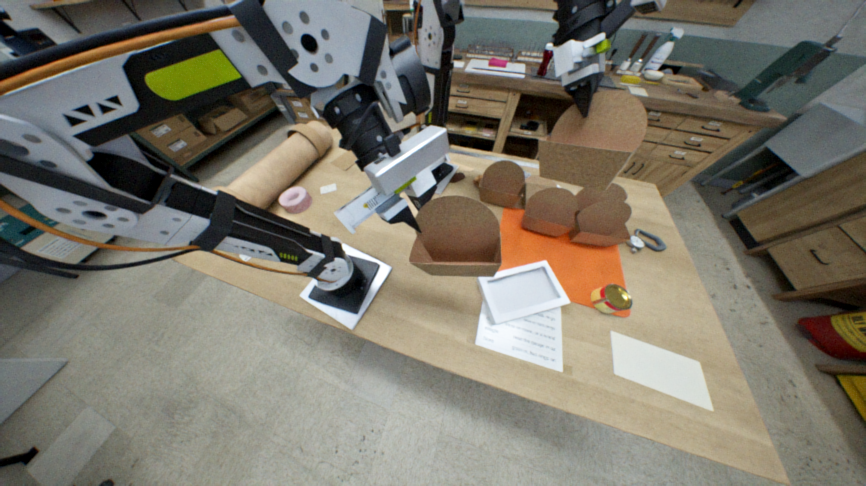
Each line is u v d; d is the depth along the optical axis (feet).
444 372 3.702
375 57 0.504
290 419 3.310
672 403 1.196
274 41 0.402
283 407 3.402
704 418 1.149
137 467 2.937
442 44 1.254
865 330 3.246
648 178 5.271
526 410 3.363
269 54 0.415
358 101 0.584
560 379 1.286
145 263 0.551
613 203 1.583
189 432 3.190
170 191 0.671
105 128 0.390
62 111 0.345
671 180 5.110
